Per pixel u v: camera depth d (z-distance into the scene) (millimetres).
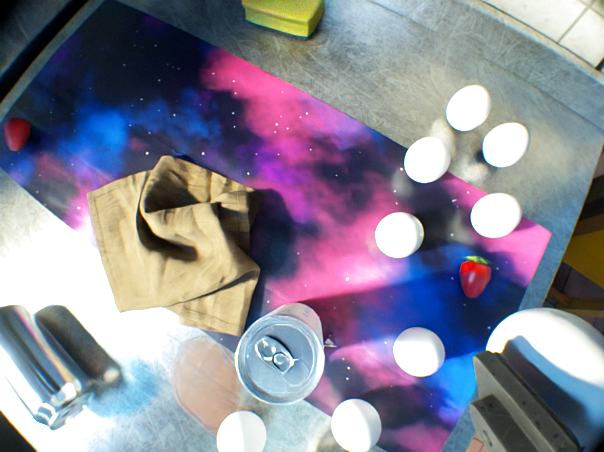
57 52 398
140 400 305
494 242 331
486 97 307
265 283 327
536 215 337
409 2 371
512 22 323
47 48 404
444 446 290
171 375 310
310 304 322
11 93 390
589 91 326
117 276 330
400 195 344
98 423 300
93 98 381
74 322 323
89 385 290
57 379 261
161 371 311
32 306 327
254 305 323
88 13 415
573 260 891
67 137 369
